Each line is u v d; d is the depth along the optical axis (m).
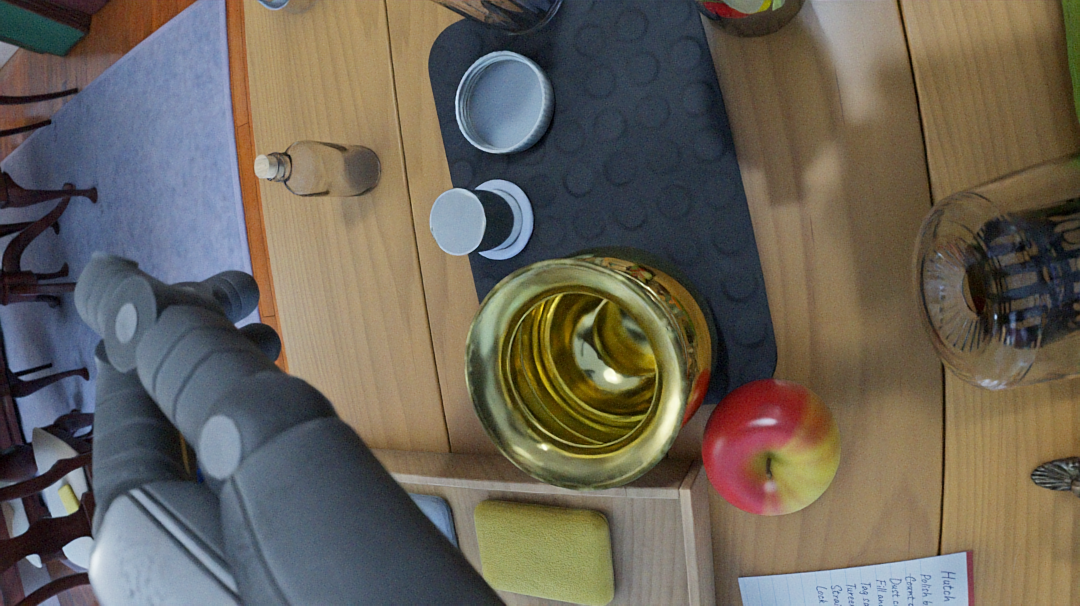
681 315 0.284
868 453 0.323
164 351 0.120
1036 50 0.256
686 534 0.331
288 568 0.088
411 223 0.439
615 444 0.280
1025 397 0.280
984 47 0.268
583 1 0.357
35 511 1.938
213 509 0.106
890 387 0.314
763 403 0.291
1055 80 0.254
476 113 0.395
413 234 0.440
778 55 0.317
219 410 0.109
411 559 0.095
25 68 2.303
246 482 0.100
